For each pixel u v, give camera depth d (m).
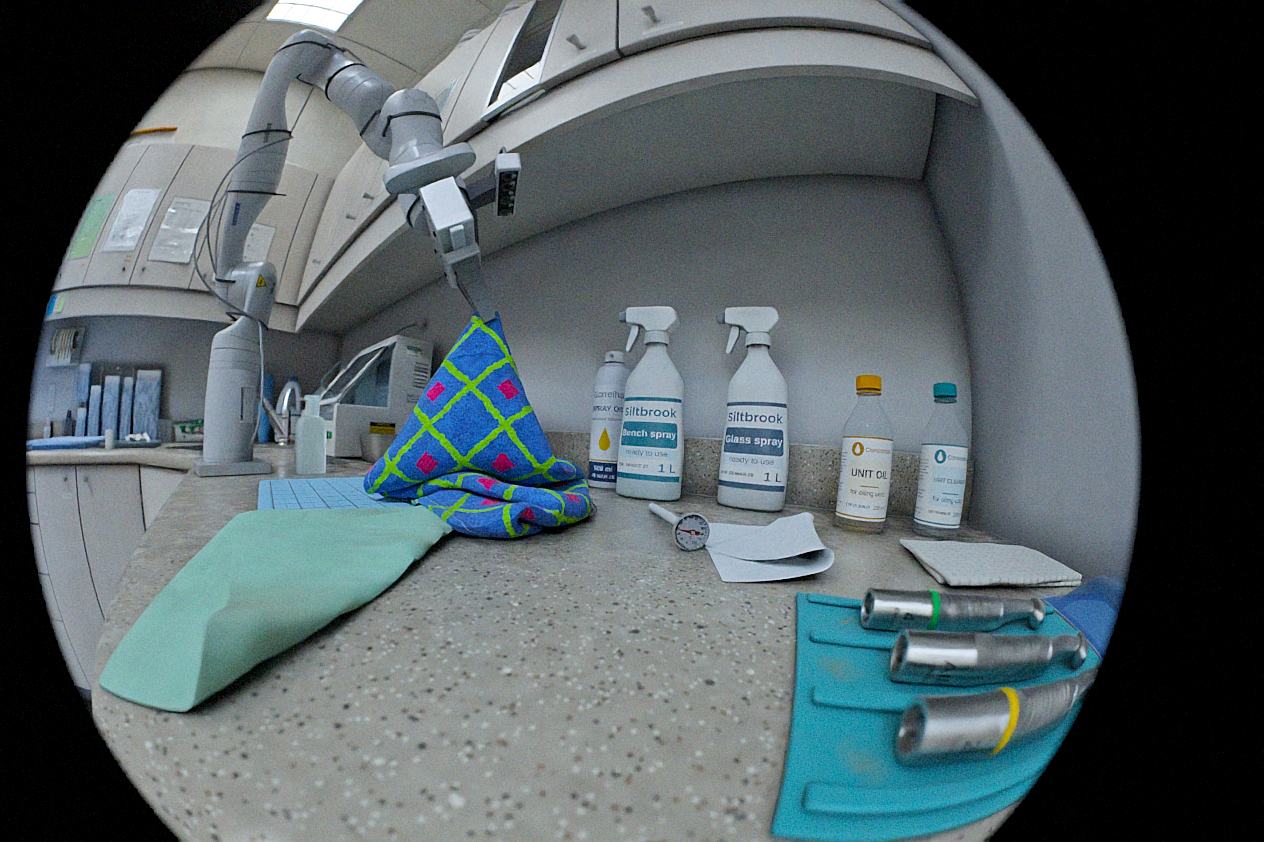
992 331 0.211
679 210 0.536
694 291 0.533
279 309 0.976
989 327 0.216
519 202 0.600
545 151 0.447
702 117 0.335
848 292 0.393
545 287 0.713
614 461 0.529
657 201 0.559
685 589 0.165
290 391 1.055
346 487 0.352
